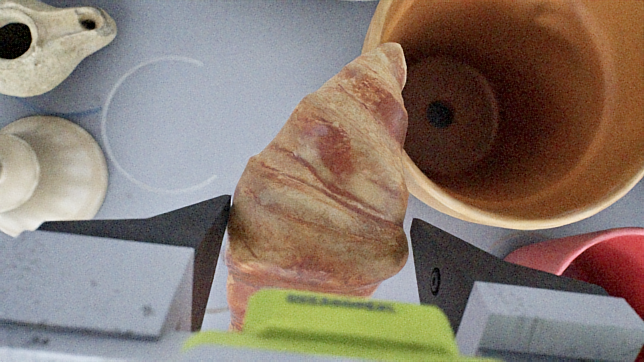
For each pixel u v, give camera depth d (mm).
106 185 320
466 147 331
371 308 82
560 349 110
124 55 329
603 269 318
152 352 84
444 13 281
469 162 332
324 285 153
